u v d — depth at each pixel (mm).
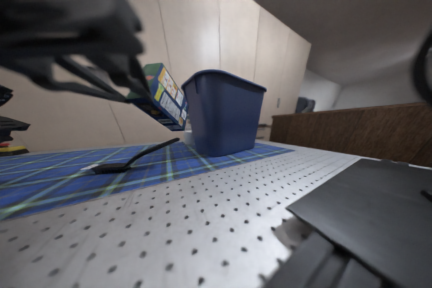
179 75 836
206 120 361
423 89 72
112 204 180
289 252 110
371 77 2907
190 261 104
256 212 160
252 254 109
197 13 760
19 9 54
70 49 71
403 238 91
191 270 98
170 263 104
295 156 425
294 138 854
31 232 135
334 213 117
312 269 76
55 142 652
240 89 361
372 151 525
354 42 1620
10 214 162
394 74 2740
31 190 221
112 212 164
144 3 631
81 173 297
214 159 399
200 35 812
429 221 106
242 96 379
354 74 2710
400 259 77
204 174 283
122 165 296
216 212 161
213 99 324
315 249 88
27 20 54
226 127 384
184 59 816
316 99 3063
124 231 134
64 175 286
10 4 54
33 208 173
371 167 234
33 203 184
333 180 183
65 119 640
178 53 787
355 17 1233
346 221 107
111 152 522
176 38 753
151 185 234
